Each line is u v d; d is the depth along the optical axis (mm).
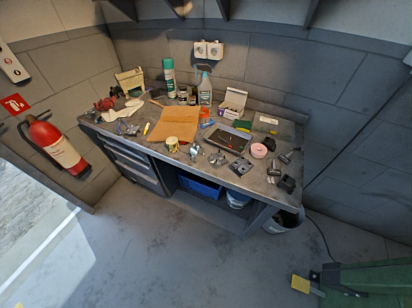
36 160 794
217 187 1259
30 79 652
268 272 974
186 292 901
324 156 865
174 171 1143
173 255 1064
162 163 945
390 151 645
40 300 803
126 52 992
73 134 967
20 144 698
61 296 833
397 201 799
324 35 498
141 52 941
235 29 629
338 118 681
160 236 1159
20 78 583
